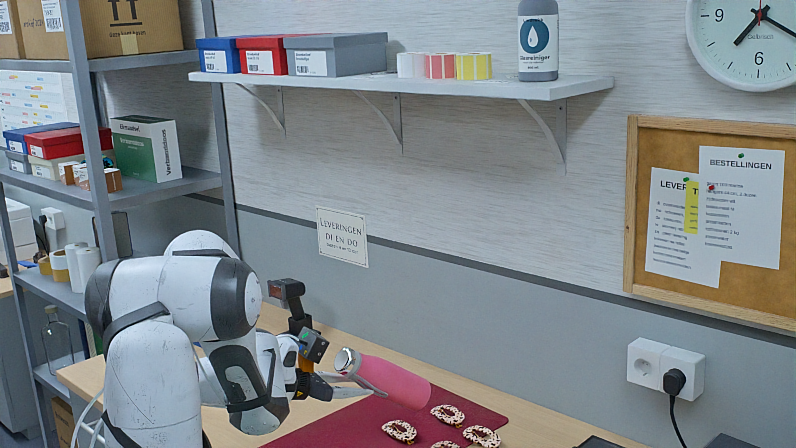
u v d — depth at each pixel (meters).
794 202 1.309
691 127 1.398
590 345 1.692
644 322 1.584
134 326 0.896
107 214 2.247
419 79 1.632
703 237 1.437
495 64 1.698
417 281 2.034
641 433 1.651
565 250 1.681
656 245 1.509
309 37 1.797
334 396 1.451
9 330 3.396
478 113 1.763
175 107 2.699
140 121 2.458
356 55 1.810
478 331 1.920
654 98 1.458
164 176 2.463
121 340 0.877
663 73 1.434
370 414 1.823
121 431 0.863
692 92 1.404
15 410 3.469
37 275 2.901
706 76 1.379
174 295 0.932
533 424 1.750
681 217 1.459
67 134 2.605
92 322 0.946
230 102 2.453
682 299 1.489
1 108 3.913
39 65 2.296
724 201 1.393
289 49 1.860
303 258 2.369
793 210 1.313
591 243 1.631
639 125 1.468
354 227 2.159
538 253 1.735
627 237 1.542
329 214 2.225
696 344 1.513
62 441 3.080
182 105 2.663
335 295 2.298
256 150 2.413
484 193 1.805
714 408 1.517
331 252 2.259
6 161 4.042
